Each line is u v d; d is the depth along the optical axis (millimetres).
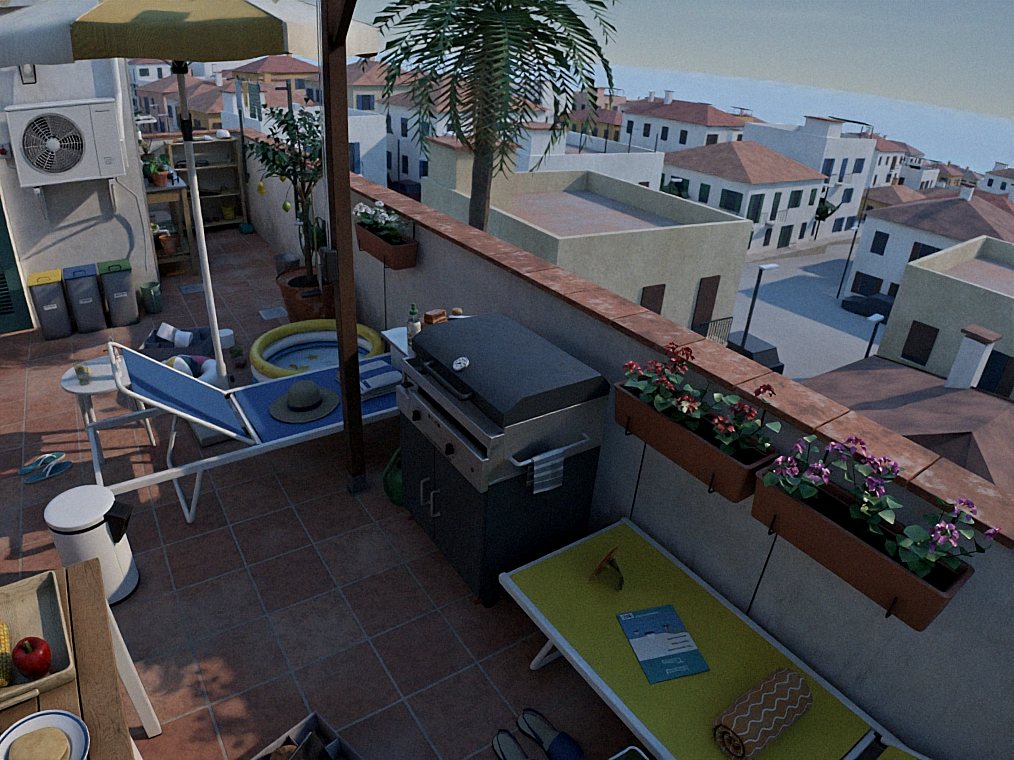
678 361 1987
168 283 5484
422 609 2478
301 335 4309
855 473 1718
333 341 4415
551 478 2210
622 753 1621
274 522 2862
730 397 1883
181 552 2644
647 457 2443
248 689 2095
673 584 2241
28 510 2776
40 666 1232
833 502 1729
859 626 1800
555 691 2181
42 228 4286
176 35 1993
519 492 2249
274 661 2207
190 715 1981
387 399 3283
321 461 3302
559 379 2176
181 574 2533
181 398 2751
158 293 4838
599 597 2179
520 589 2180
